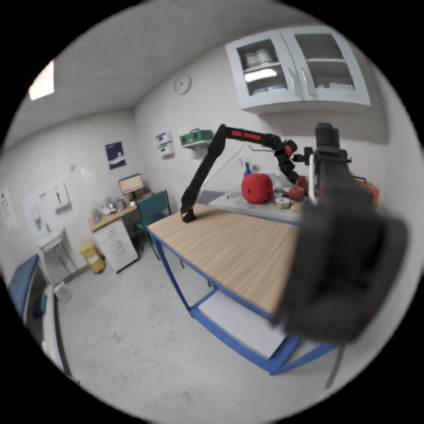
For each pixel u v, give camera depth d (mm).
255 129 1018
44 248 935
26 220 834
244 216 648
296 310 77
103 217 1621
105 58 497
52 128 950
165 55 798
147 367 584
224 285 336
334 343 50
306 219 72
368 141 491
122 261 1677
